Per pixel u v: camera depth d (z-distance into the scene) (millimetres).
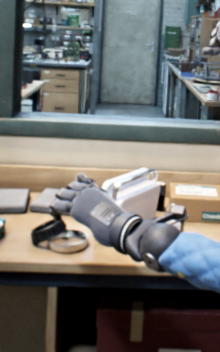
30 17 6292
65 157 1341
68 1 7869
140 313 1036
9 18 1290
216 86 4403
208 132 1350
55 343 1000
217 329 1044
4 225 1060
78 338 1198
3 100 1309
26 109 5928
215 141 1354
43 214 1182
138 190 1096
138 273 967
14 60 1307
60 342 1093
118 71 8324
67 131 1326
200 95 3764
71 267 958
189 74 5086
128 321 1038
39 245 1019
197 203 1185
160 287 996
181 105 5158
